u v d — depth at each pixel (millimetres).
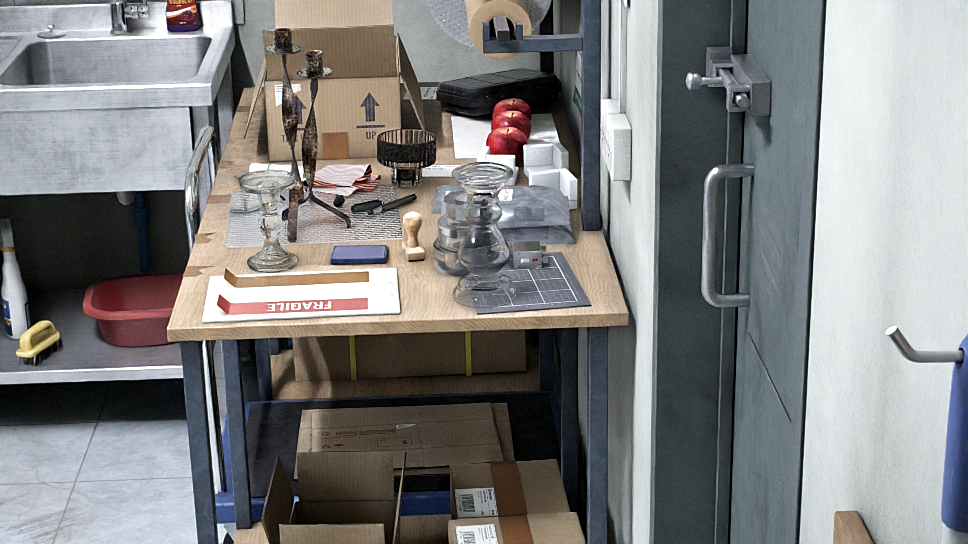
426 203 3175
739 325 2411
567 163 3268
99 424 4149
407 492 3451
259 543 3312
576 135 3616
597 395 2743
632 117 2660
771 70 2135
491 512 3094
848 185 1332
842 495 1385
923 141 1130
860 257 1303
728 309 2416
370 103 3398
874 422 1278
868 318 1285
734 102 2311
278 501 3087
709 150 2346
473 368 3999
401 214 3122
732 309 2416
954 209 1069
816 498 1479
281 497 3115
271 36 3285
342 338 3959
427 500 3438
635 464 2774
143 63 4142
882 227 1238
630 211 2726
